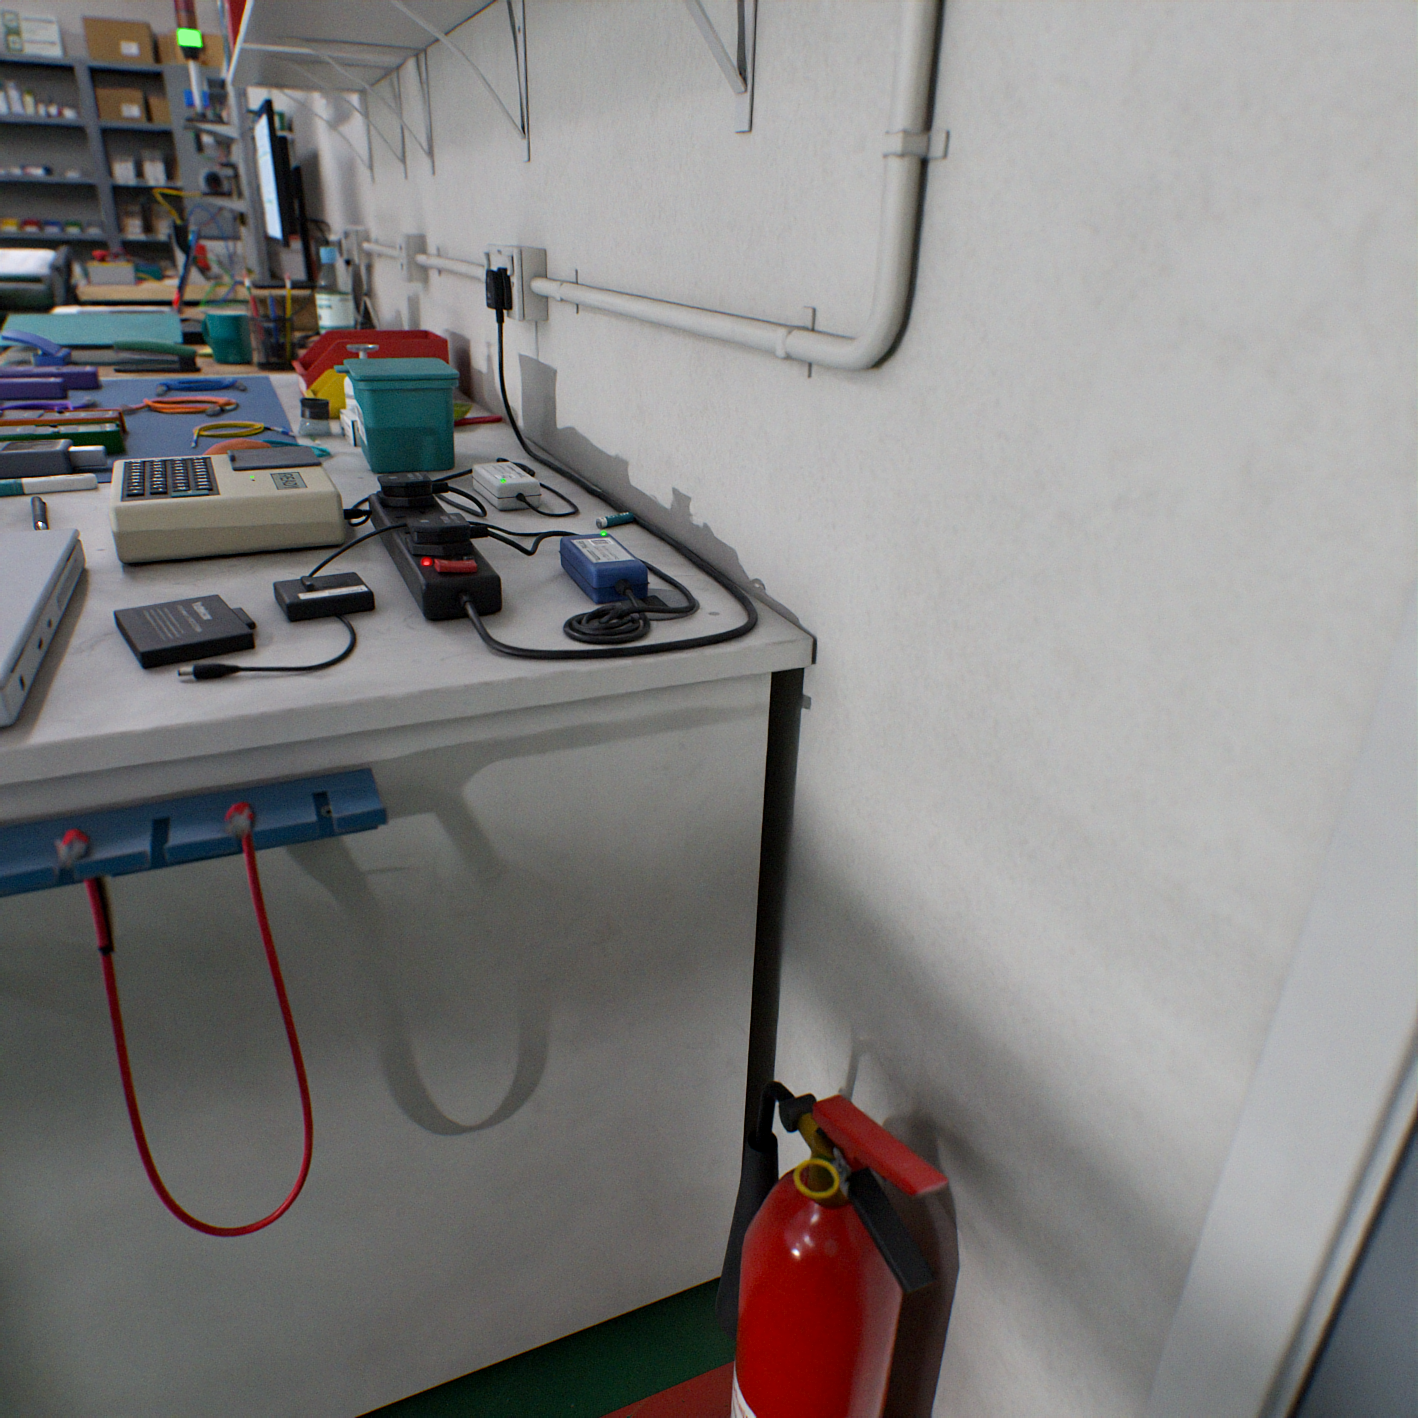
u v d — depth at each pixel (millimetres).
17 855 586
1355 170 383
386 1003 787
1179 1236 543
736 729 818
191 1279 814
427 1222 891
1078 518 535
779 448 818
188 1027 728
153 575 889
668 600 863
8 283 4891
